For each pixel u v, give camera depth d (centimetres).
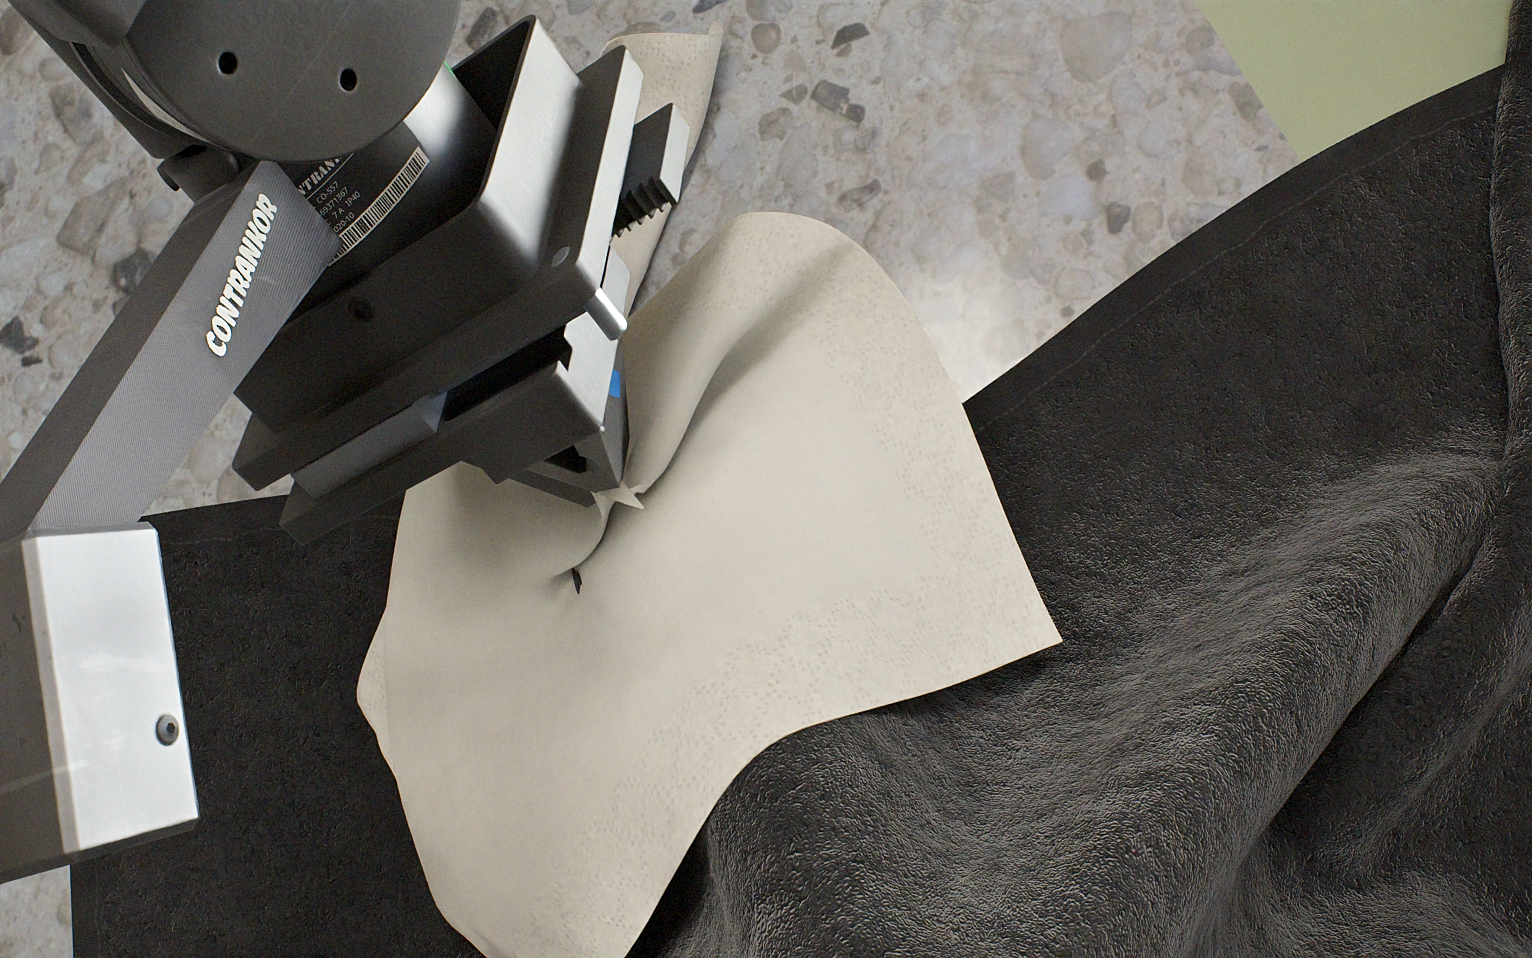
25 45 49.5
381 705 43.1
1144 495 41.4
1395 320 42.4
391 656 40.2
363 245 28.7
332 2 21.9
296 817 43.0
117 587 21.4
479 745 36.7
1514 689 39.5
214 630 44.4
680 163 32.6
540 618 39.8
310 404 31.0
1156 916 28.0
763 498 34.6
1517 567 37.3
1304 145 44.3
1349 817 37.8
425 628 40.3
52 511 21.5
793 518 34.3
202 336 24.8
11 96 49.2
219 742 43.7
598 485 34.8
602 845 32.9
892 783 30.2
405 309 29.0
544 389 29.6
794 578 33.2
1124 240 44.1
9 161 48.7
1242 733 31.4
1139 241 44.1
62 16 20.0
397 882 42.3
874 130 45.6
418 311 29.0
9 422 46.9
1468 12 44.5
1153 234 44.1
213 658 44.2
